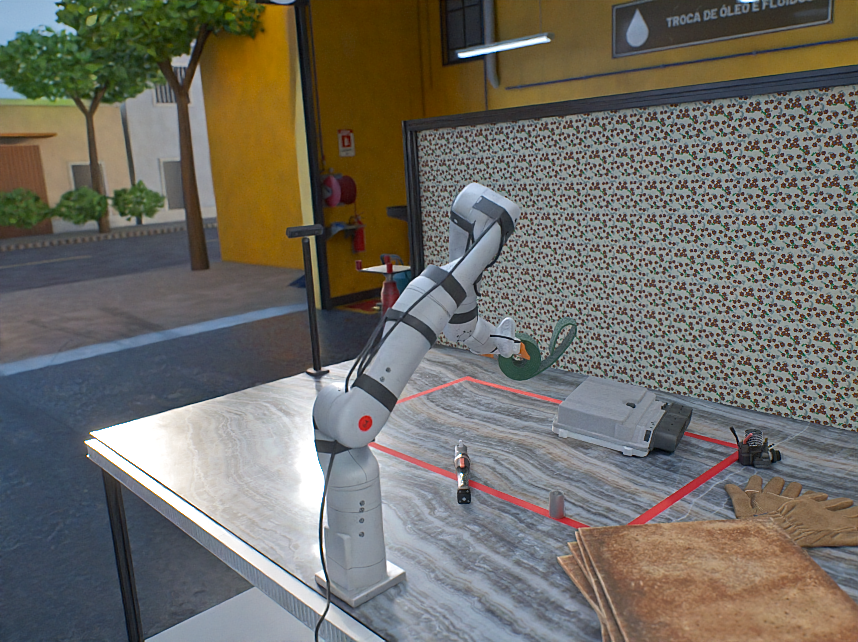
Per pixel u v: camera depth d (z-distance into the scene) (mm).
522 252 2399
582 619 1096
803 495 1378
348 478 1144
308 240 2383
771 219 1790
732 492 1432
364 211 8608
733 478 1529
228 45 11994
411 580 1223
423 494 1536
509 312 2491
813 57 5912
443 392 2203
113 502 2048
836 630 941
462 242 1327
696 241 1944
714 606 1003
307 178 8027
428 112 9064
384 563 1211
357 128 8402
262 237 12349
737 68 6346
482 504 1476
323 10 7901
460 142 2516
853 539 1244
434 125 2539
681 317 2017
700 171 1901
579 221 2210
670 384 2081
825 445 1667
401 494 1542
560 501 1395
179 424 2055
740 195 1835
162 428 2031
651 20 6810
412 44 8864
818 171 1692
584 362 2293
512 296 2467
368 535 1171
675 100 1875
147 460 1808
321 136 7994
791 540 1158
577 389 1846
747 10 6198
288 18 7737
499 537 1345
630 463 1630
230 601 2368
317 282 8260
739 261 1868
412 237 2743
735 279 1884
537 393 2144
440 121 2526
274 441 1884
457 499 1479
